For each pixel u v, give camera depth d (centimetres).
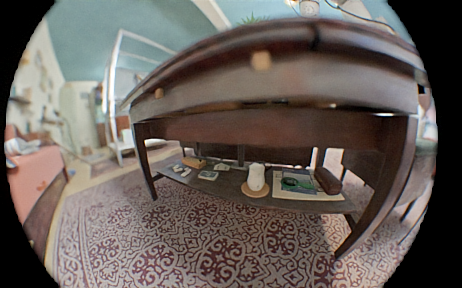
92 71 130.9
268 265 18.2
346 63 6.9
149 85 22.2
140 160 44.4
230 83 16.7
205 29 139.5
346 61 6.7
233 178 47.5
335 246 14.0
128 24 74.6
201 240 30.3
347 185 39.6
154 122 47.2
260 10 88.8
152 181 50.6
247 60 14.4
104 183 57.6
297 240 23.8
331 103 12.7
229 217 42.0
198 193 61.0
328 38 5.6
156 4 61.2
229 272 17.9
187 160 64.5
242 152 45.1
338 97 9.2
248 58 14.2
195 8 86.7
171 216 41.4
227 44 11.7
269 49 11.4
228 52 13.0
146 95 28.9
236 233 33.1
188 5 78.6
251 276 15.7
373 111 10.6
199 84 19.6
